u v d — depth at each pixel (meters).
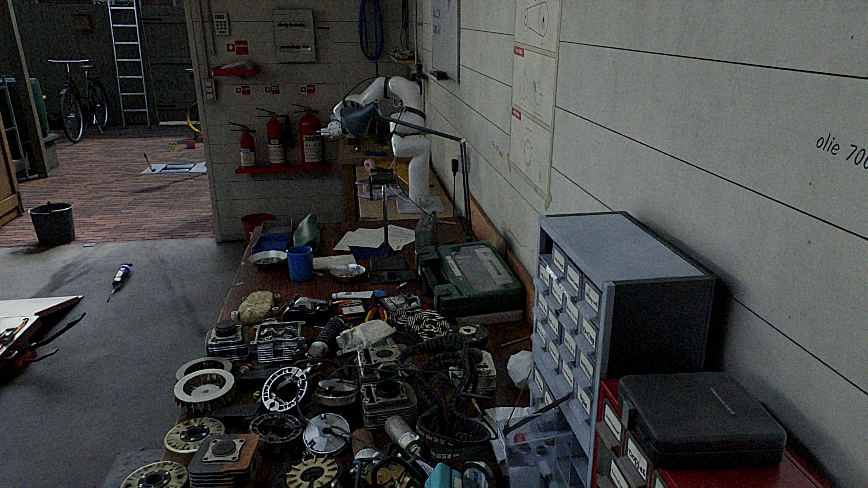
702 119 0.904
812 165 0.698
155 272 4.578
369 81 4.931
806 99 0.702
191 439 1.260
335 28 4.773
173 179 7.129
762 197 0.783
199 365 1.569
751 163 0.801
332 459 1.202
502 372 1.555
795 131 0.721
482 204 2.445
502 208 2.123
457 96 2.871
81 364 3.392
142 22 10.086
